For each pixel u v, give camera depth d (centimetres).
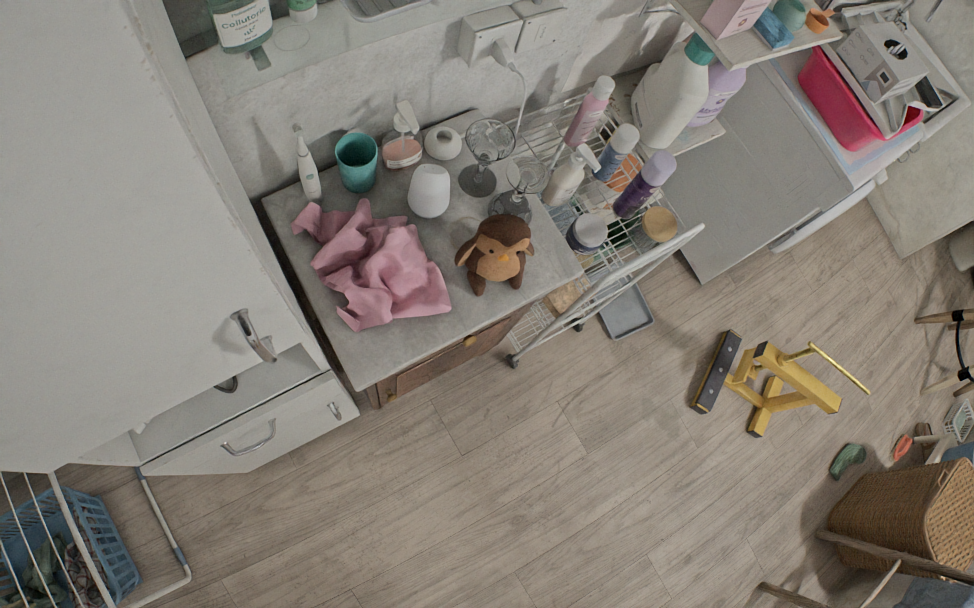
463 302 92.6
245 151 80.2
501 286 94.3
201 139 28.9
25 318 26.0
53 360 32.2
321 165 96.3
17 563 134.0
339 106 83.0
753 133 140.2
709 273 188.5
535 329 183.7
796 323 199.5
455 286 93.2
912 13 152.7
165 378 48.3
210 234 31.2
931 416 199.4
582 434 176.0
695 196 176.6
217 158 39.2
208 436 85.1
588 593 161.6
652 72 110.1
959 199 172.3
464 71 91.6
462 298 92.8
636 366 185.0
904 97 108.2
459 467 168.0
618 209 114.6
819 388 154.0
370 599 152.8
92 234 24.2
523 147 136.0
